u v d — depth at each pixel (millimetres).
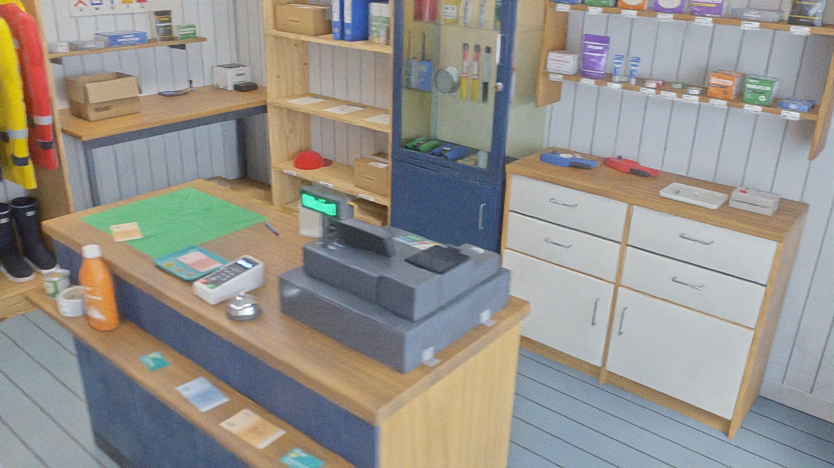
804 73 2539
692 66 2790
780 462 2600
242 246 2089
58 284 2130
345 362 1534
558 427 2765
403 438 1513
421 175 3371
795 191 2676
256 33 4454
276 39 3970
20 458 2503
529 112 3321
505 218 3115
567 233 2932
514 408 2871
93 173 3448
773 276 2434
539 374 3103
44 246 3686
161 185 4456
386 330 1489
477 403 1755
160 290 1822
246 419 1641
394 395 1428
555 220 2952
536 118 3306
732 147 2781
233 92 4322
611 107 3063
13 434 2622
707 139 2836
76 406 2794
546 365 3174
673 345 2746
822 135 2433
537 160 3073
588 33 3033
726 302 2573
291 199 4404
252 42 4505
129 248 2053
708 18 2503
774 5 2537
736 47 2664
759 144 2712
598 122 3124
